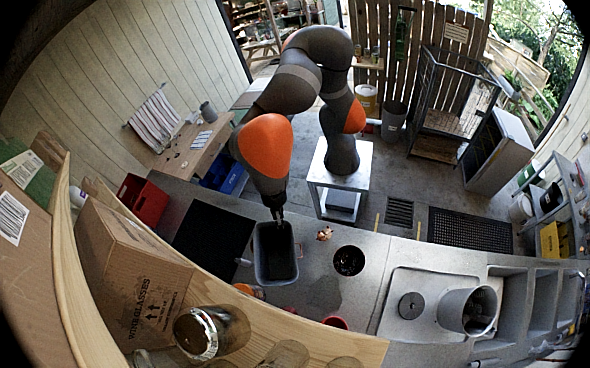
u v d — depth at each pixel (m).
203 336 0.174
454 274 0.514
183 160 1.239
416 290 0.545
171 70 1.230
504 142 0.839
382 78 1.682
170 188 1.116
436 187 1.621
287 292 0.662
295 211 1.837
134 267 0.209
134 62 0.867
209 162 1.331
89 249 0.182
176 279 0.299
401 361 0.408
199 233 0.875
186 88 1.460
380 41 1.330
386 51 1.396
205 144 1.268
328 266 0.687
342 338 0.236
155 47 0.978
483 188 1.332
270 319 0.275
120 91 0.857
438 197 1.563
